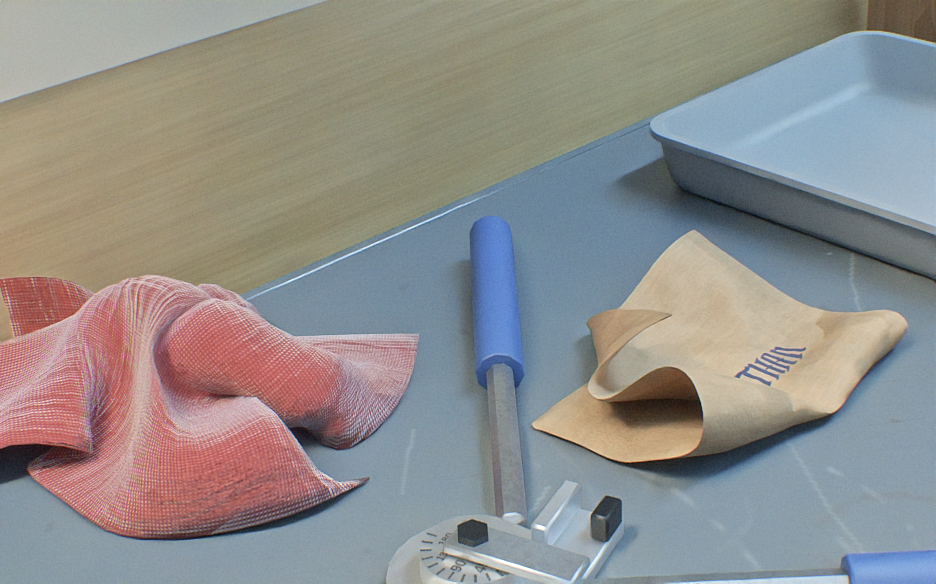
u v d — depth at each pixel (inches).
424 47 32.04
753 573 20.21
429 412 25.40
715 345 26.30
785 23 40.42
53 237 27.44
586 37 35.33
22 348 26.90
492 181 34.73
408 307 28.62
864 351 25.19
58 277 27.78
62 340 25.60
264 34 29.16
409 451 24.43
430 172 33.31
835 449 23.82
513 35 33.70
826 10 41.51
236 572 21.97
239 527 22.67
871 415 24.60
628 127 35.68
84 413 24.34
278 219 30.84
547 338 27.33
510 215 31.87
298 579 21.75
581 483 23.41
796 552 21.66
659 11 36.80
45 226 27.26
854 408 24.80
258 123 29.74
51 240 27.44
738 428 22.99
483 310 26.75
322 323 28.27
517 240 30.83
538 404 25.43
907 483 22.95
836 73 36.02
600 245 30.43
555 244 30.58
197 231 29.57
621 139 35.08
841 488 22.93
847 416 24.61
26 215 26.93
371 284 29.51
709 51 38.61
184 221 29.28
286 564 22.07
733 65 39.47
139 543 22.70
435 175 33.44
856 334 25.53
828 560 21.47
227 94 29.02
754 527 22.22
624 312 25.65
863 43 36.34
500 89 33.96
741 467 23.54
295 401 23.94
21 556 22.58
